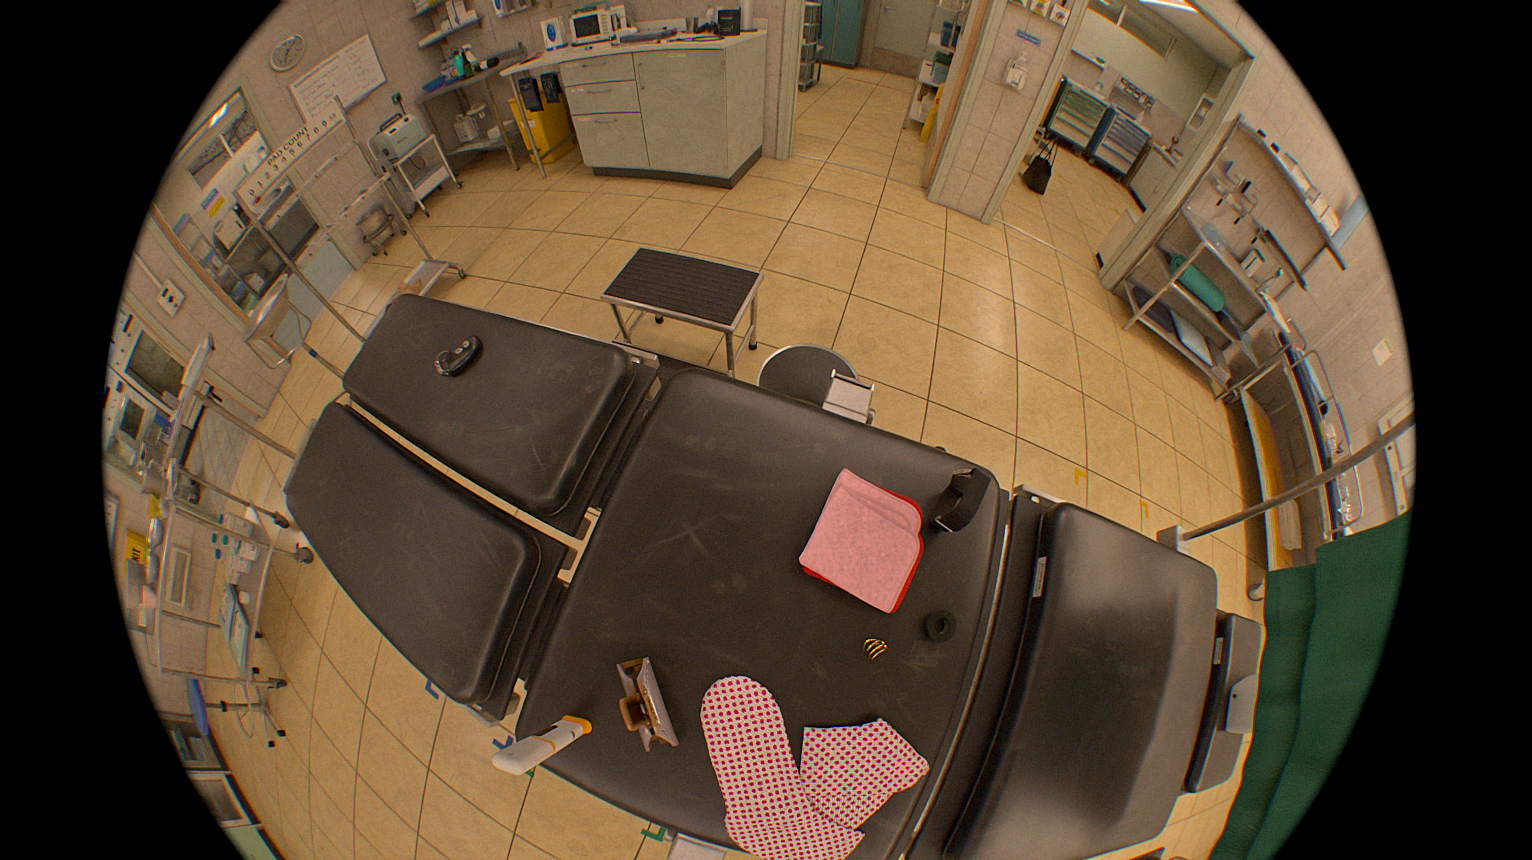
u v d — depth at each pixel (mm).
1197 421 1498
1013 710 320
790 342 1515
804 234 1794
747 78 1450
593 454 447
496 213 1946
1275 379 1234
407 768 777
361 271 1841
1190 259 1067
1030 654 342
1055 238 2027
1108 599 347
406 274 1758
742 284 1131
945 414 1414
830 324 1559
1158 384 1576
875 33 3042
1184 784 224
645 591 356
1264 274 871
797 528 383
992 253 1850
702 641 341
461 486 438
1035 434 1397
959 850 247
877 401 1424
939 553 374
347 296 1736
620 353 462
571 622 342
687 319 1088
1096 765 264
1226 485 1328
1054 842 224
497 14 1119
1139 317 1568
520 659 361
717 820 266
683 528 380
